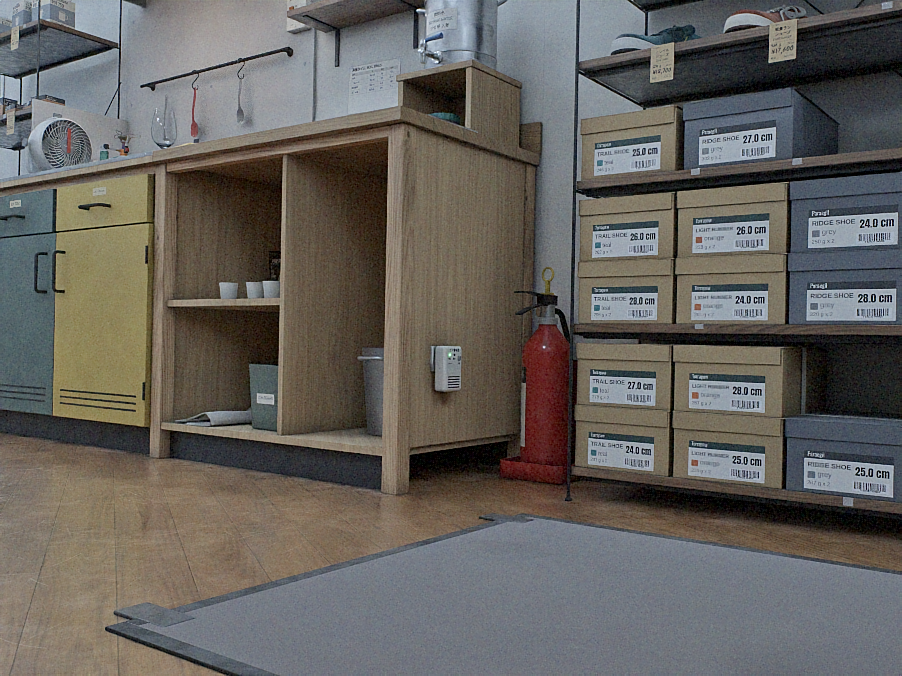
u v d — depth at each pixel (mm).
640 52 1839
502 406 2291
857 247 1592
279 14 3007
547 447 2183
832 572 1331
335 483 2086
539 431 2187
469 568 1311
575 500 1924
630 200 1850
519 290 2349
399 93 2363
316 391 2278
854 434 1587
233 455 2317
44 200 2788
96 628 1023
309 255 2251
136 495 1877
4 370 2921
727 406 1727
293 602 1125
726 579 1279
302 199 2228
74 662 915
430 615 1083
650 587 1228
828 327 1613
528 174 2366
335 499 1878
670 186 1820
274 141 2161
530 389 2201
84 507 1736
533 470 2168
